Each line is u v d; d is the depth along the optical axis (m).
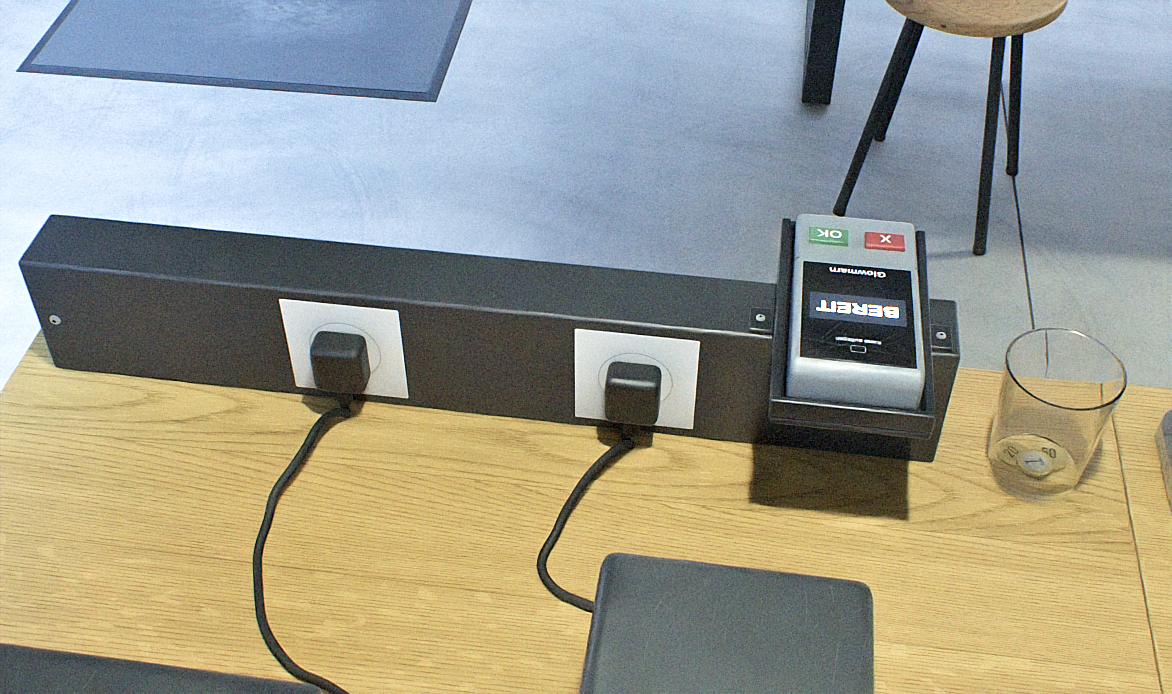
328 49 3.031
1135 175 2.698
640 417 0.907
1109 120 2.834
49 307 0.957
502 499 0.911
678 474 0.926
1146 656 0.821
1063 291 2.453
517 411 0.957
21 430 0.957
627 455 0.938
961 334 2.374
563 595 0.849
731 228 2.585
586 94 2.910
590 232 2.578
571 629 0.837
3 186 2.687
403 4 3.168
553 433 0.953
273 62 2.993
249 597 0.855
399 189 2.675
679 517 0.899
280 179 2.700
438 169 2.721
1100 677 0.811
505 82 2.944
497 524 0.896
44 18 3.142
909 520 0.897
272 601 0.853
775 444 0.941
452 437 0.951
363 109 2.873
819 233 0.895
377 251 0.938
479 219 2.607
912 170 2.713
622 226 2.590
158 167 2.730
